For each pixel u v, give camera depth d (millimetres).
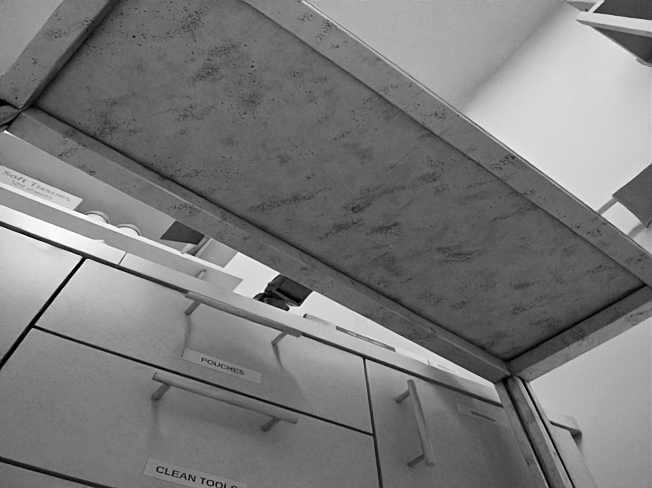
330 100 644
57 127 633
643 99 1407
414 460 673
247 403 585
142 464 500
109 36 597
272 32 598
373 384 793
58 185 1607
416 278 805
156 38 600
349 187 713
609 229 713
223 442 570
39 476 439
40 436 472
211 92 637
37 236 706
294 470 583
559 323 862
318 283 761
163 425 551
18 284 620
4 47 2291
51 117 643
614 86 1554
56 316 607
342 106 648
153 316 687
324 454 626
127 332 641
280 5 548
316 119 657
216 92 637
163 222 1687
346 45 572
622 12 1327
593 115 1558
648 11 1325
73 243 727
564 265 793
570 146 1562
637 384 939
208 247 1745
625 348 1008
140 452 510
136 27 592
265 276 1979
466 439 787
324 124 661
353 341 857
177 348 658
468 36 2300
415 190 717
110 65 616
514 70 2216
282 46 607
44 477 441
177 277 775
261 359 717
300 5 548
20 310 588
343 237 759
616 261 746
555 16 2198
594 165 1419
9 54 2310
